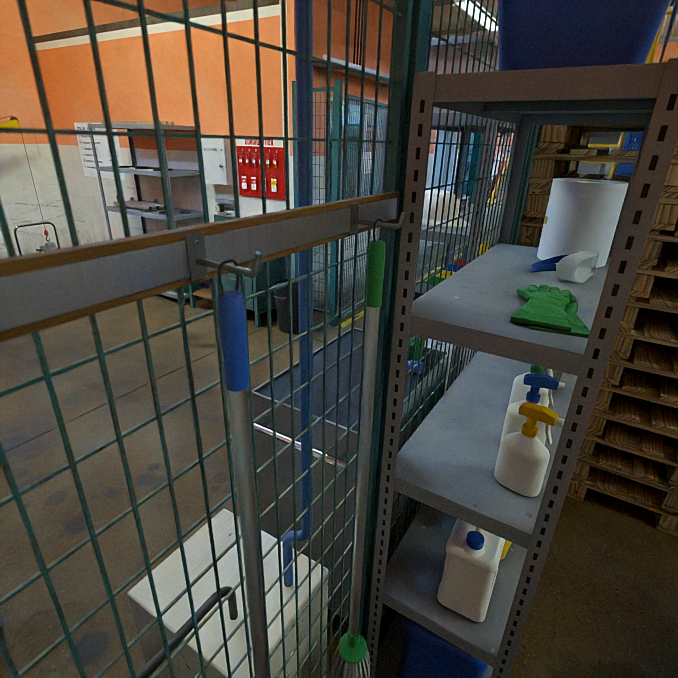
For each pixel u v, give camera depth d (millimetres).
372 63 4790
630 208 653
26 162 5921
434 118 1655
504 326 872
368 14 11753
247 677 994
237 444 533
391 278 956
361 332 1955
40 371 3489
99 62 361
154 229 5538
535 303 955
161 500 2285
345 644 1168
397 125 820
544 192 1934
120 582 1860
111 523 489
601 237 1279
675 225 1878
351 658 1151
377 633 1353
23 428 2811
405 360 957
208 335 4206
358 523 981
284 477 1517
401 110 810
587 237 1279
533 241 2038
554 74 649
